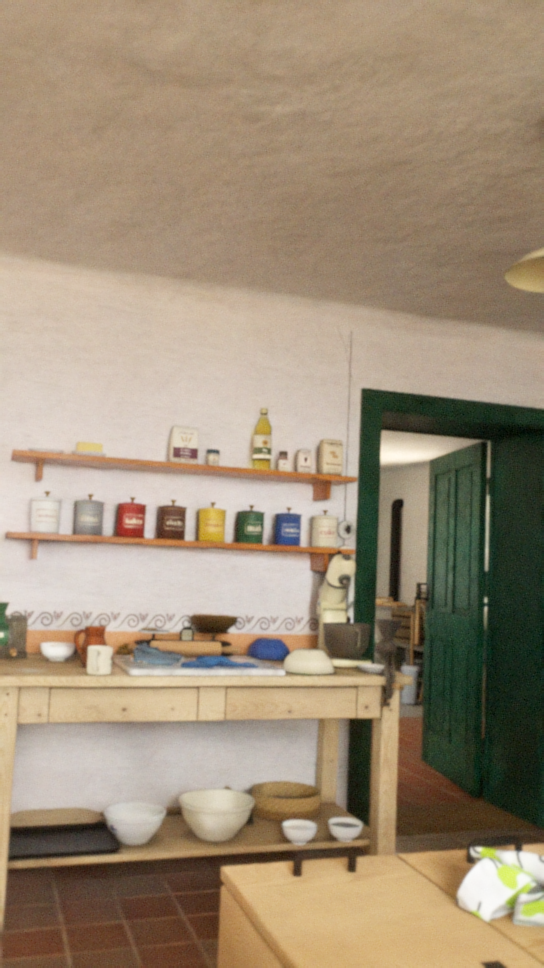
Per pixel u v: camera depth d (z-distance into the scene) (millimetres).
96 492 3534
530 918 1128
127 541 3341
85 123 2368
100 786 3455
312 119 2294
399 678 3144
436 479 5441
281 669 3036
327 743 3661
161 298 3680
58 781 3405
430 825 4030
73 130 2410
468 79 2077
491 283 3523
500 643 4469
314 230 3049
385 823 3123
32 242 3286
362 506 3878
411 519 9787
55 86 2188
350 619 3581
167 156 2540
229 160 2548
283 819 3344
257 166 2579
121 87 2179
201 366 3715
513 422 4172
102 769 3462
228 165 2580
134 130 2395
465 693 4740
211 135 2404
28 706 2771
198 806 3232
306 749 3742
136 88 2181
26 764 3372
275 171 2606
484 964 1022
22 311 3492
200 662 3035
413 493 9785
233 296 3760
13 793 3349
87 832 3102
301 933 1091
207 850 2981
